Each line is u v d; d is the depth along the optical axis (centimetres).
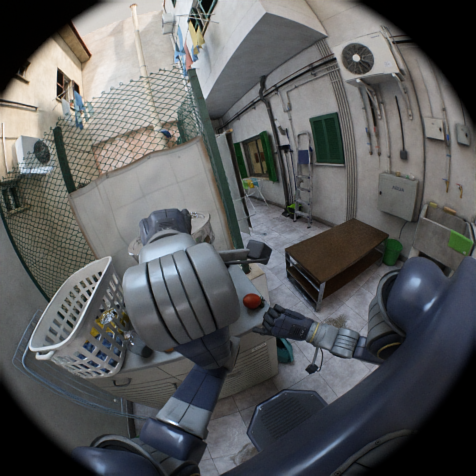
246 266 111.8
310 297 148.5
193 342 11.7
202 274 8.9
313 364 29.8
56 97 109.2
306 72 135.2
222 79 204.9
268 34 83.3
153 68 291.2
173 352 45.2
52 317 37.5
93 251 72.0
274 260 223.4
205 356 15.0
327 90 133.6
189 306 8.1
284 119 243.2
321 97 149.9
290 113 221.8
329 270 120.5
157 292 7.9
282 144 286.5
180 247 14.2
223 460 36.9
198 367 25.1
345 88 109.0
